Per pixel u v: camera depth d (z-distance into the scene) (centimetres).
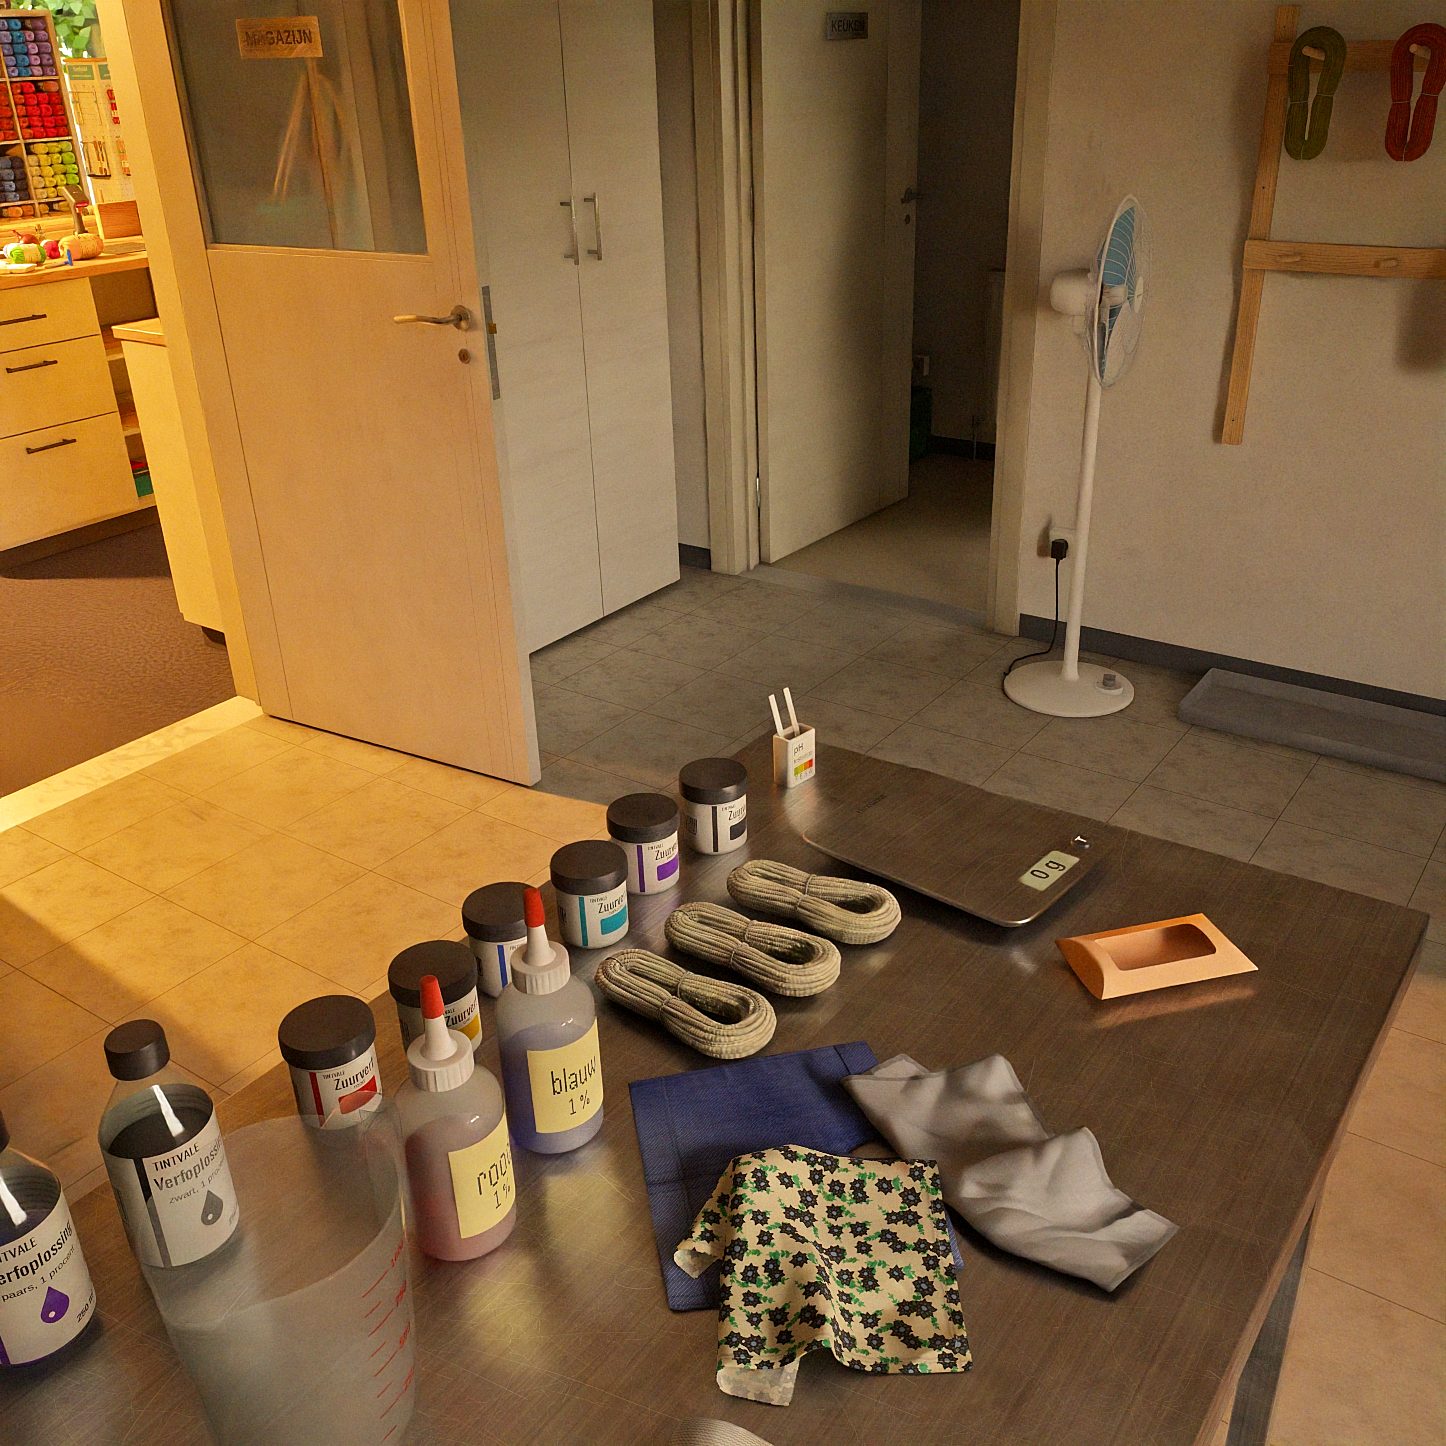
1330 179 304.3
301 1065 87.6
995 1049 95.7
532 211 348.4
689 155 395.0
